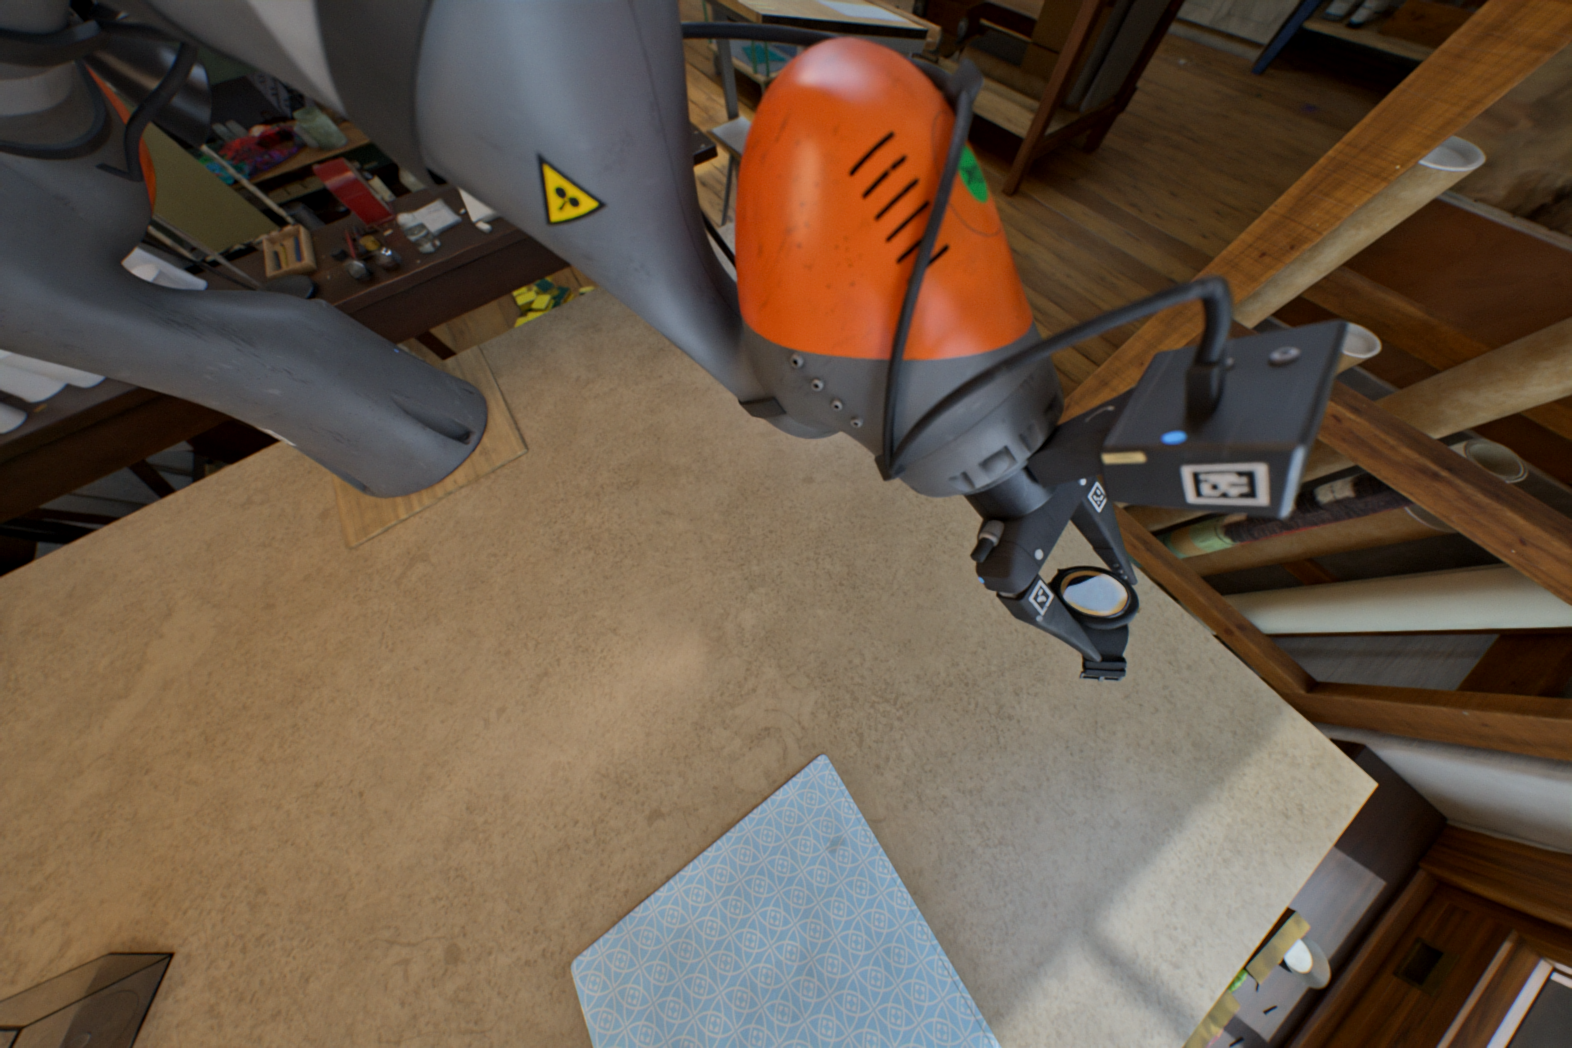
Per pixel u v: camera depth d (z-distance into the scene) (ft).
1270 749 1.225
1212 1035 1.608
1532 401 1.470
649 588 1.546
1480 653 2.125
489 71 0.330
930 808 1.212
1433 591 1.741
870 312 0.459
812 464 1.734
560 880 1.191
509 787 1.297
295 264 2.985
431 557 1.654
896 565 1.529
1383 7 6.801
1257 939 1.057
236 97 7.424
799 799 1.235
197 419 2.889
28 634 1.613
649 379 1.990
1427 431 1.700
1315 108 7.181
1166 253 5.865
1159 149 6.939
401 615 1.558
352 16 0.301
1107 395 2.306
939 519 1.596
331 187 2.902
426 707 1.413
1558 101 1.551
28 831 1.323
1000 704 1.316
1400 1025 1.579
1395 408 1.752
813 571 1.537
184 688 1.489
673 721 1.350
